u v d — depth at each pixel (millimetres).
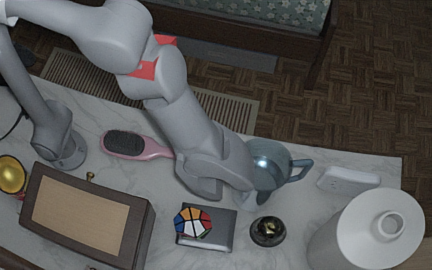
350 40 2238
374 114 1918
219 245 680
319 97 1970
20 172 707
